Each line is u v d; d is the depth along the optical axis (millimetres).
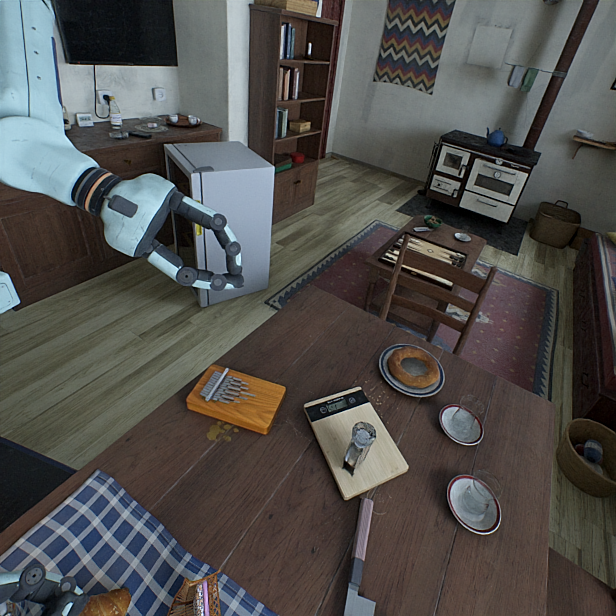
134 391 1672
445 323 1508
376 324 1192
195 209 483
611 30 3242
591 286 2522
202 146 2091
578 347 2299
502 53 3710
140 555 608
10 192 1730
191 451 762
